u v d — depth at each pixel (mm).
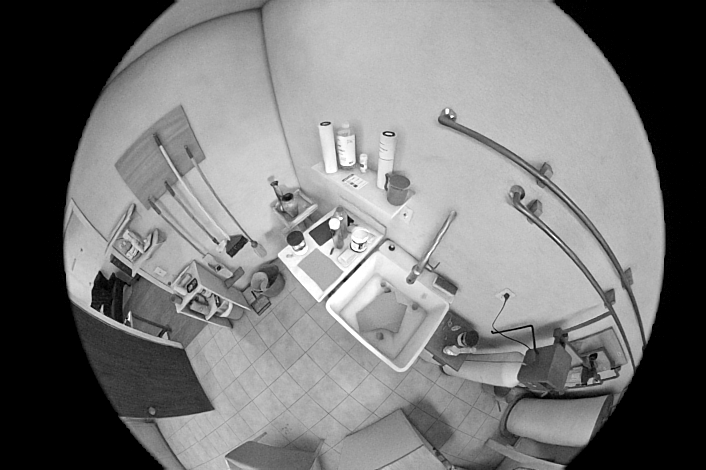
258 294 1787
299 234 1022
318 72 600
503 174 429
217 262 1205
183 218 870
